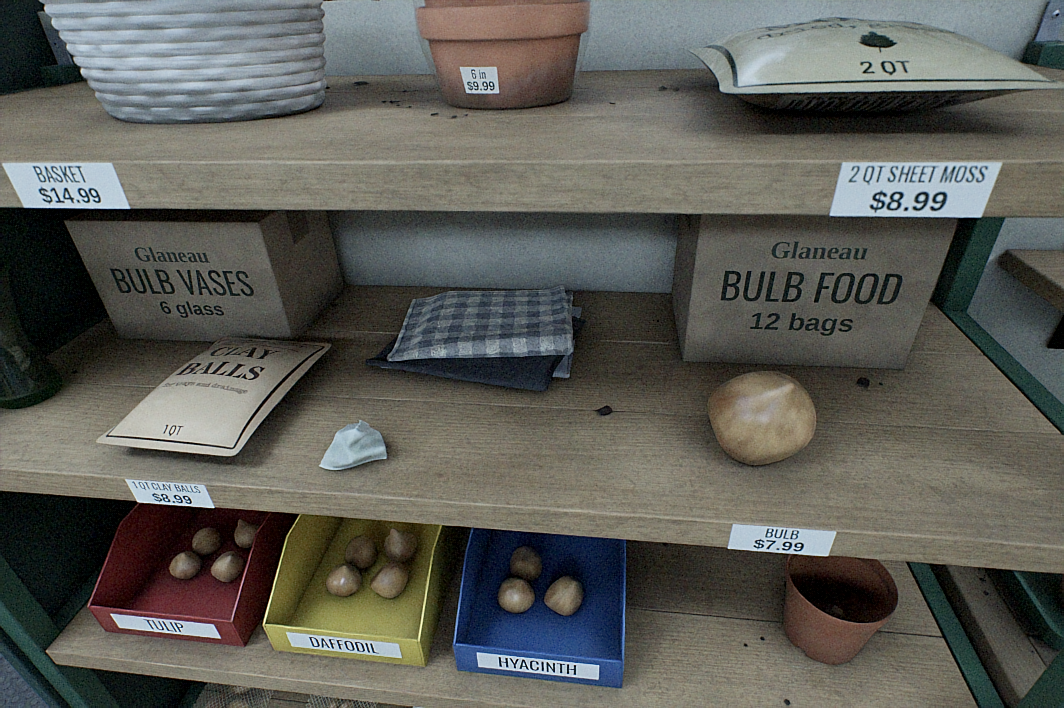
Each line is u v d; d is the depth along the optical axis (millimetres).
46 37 761
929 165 316
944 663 704
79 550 841
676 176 337
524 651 676
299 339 756
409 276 882
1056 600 744
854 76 356
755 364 673
